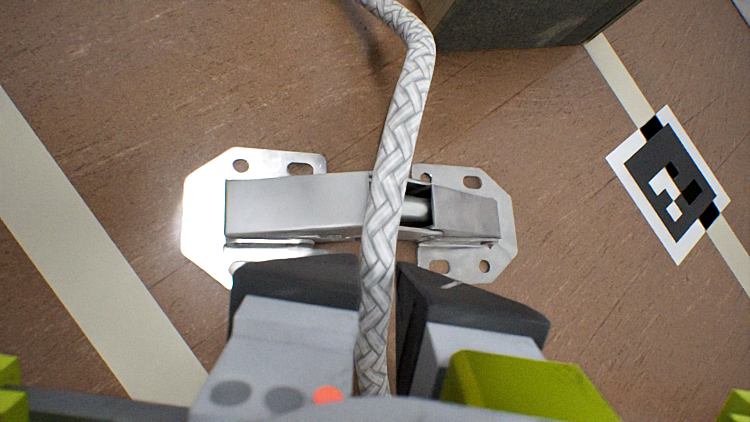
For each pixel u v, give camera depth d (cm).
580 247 24.9
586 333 23.7
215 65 19.4
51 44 17.2
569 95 27.4
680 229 28.3
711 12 35.8
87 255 16.0
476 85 24.8
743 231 30.8
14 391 6.7
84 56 17.5
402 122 13.2
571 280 24.1
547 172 25.3
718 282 28.6
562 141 26.3
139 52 18.4
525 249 23.4
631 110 29.2
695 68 33.2
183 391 16.2
